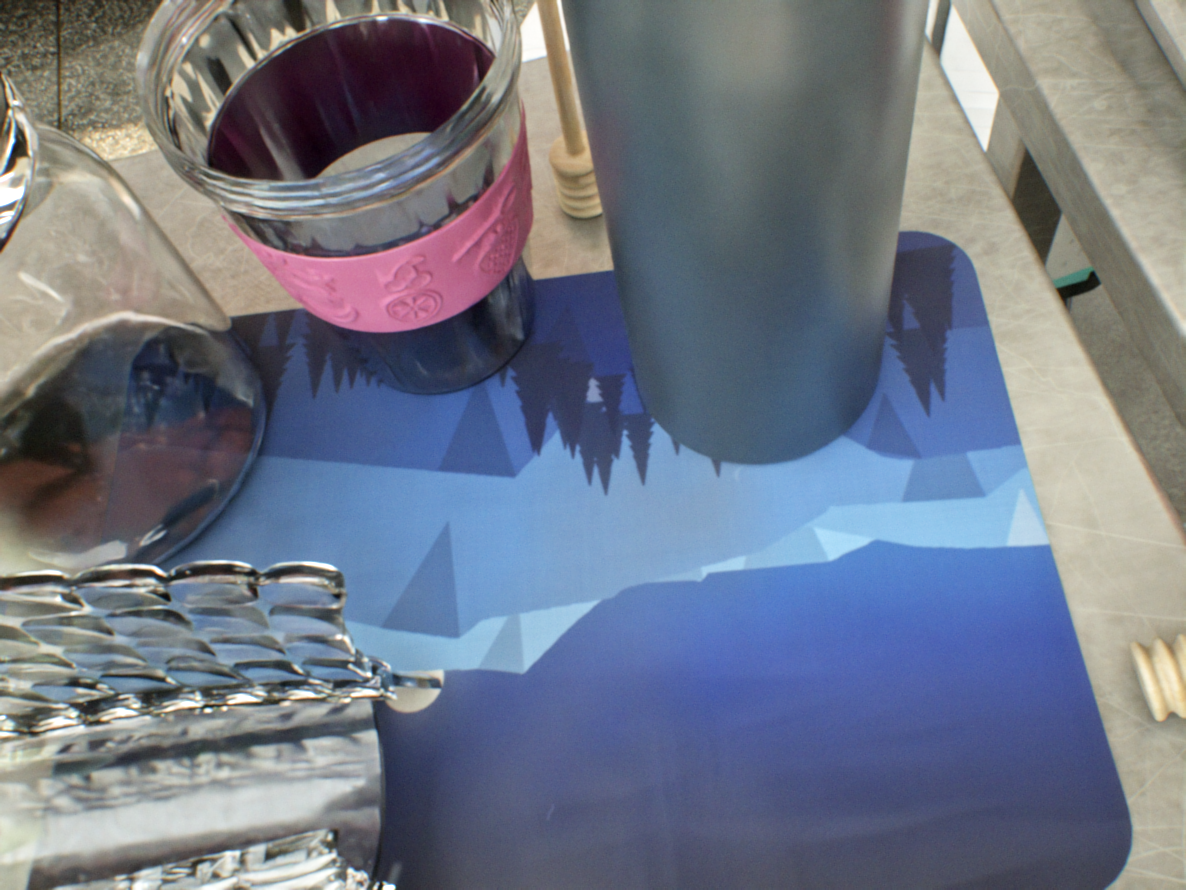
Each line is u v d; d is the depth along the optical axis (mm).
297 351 429
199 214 473
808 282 300
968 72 987
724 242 284
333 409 414
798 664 347
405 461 400
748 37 233
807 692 342
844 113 255
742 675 347
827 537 365
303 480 402
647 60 244
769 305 305
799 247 287
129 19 1760
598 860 328
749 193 268
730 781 333
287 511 396
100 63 1722
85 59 1730
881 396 387
